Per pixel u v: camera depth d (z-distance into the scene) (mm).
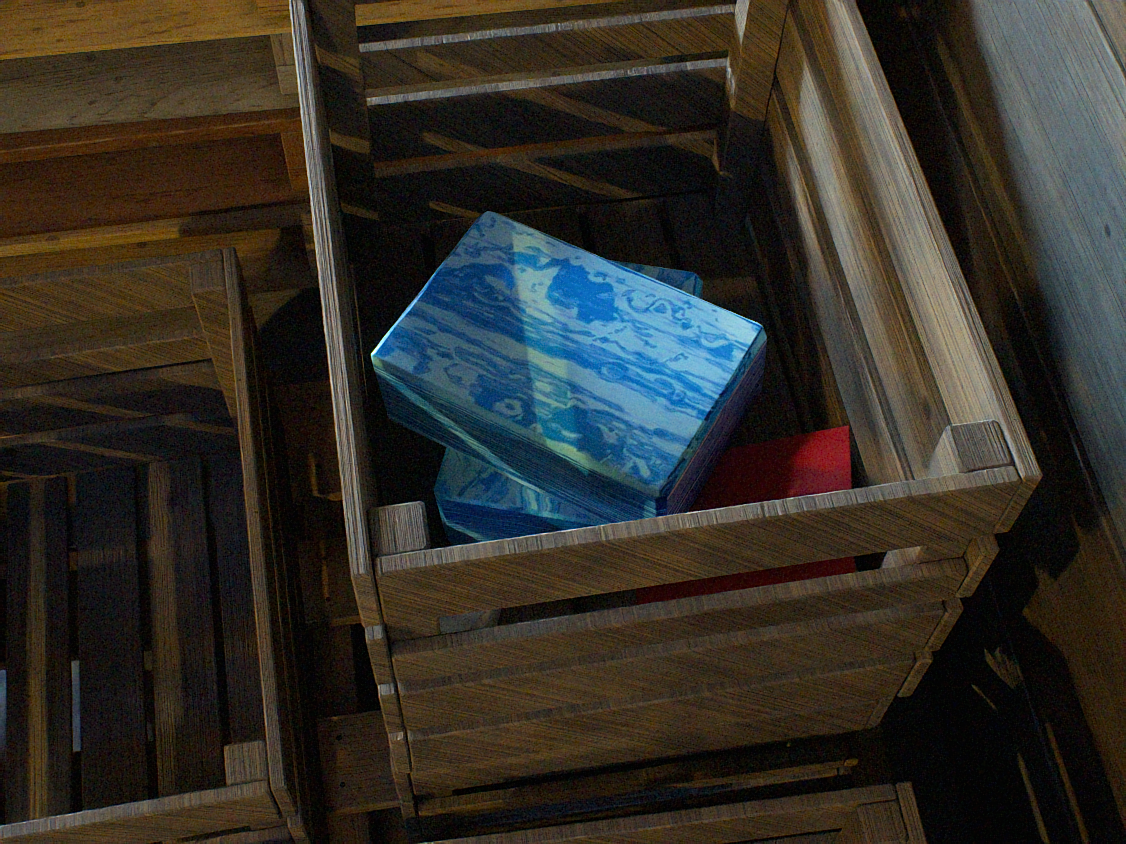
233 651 1381
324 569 1453
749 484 1057
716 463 1000
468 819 1134
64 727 1340
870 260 951
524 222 1236
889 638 920
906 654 967
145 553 1581
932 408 880
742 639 885
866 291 967
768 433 1130
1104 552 1092
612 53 1102
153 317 1741
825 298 1059
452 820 1130
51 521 1450
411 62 1076
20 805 1302
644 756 1069
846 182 978
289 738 1073
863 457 1021
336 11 985
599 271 1010
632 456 928
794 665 932
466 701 889
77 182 1523
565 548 736
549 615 1047
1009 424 776
